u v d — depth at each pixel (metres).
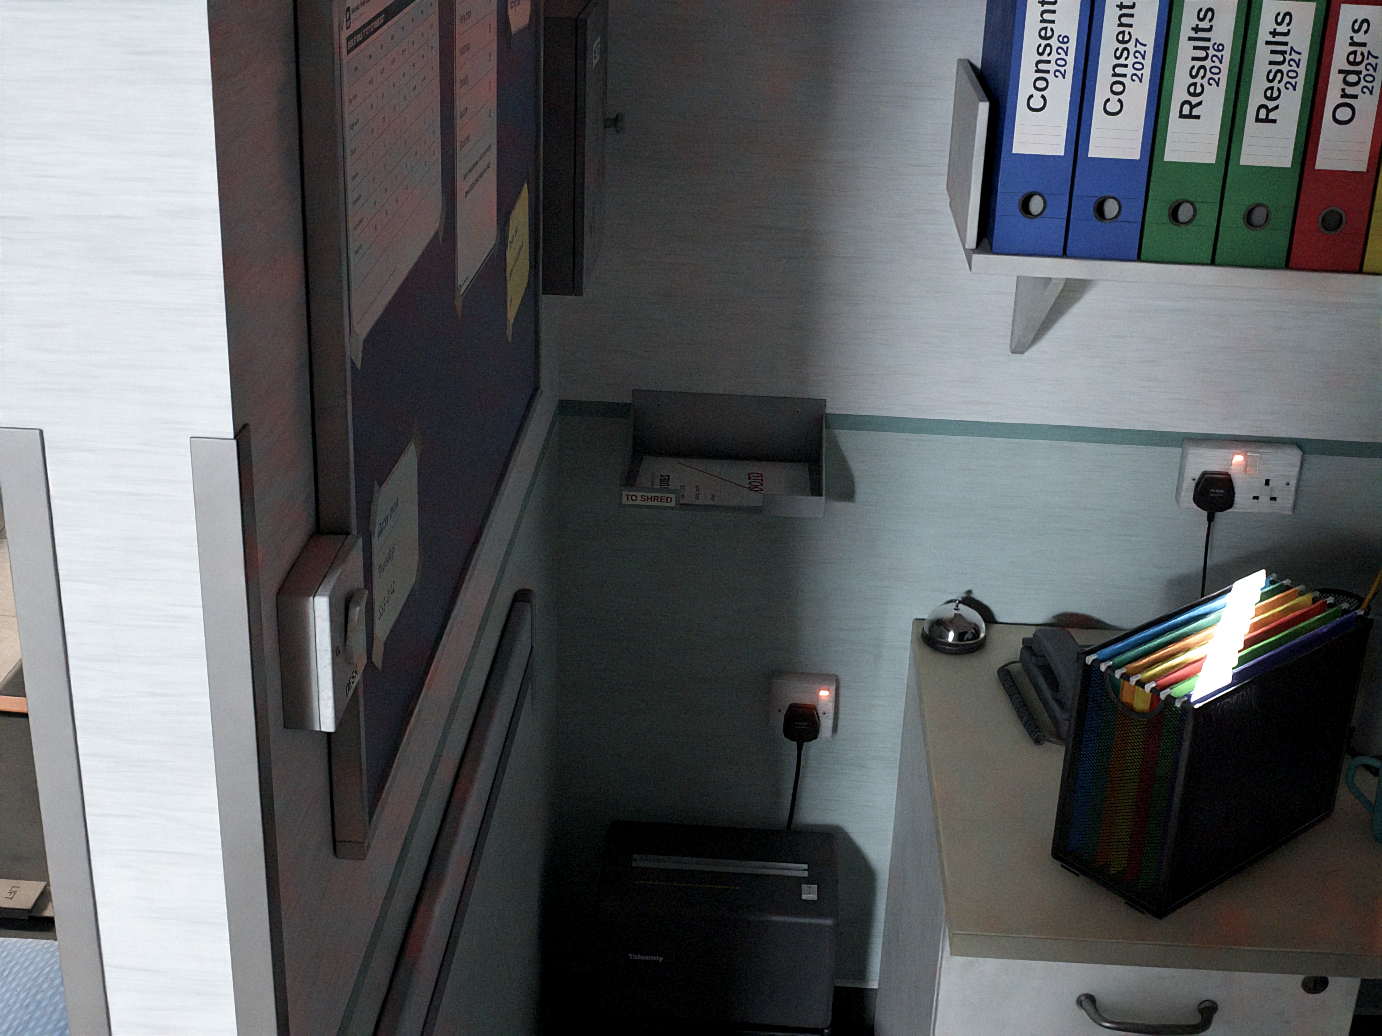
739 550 2.462
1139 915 1.863
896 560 2.456
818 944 2.396
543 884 2.520
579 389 2.385
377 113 1.128
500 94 1.636
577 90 1.936
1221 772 1.839
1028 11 1.885
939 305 2.316
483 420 1.642
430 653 1.429
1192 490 2.357
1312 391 2.334
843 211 2.276
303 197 1.028
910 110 2.223
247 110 0.909
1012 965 1.911
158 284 0.887
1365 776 2.130
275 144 0.964
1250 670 1.839
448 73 1.371
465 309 1.510
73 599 0.957
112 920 1.036
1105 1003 1.924
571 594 2.501
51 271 0.888
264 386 0.969
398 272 1.220
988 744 2.170
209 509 0.930
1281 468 2.339
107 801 1.005
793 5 2.182
